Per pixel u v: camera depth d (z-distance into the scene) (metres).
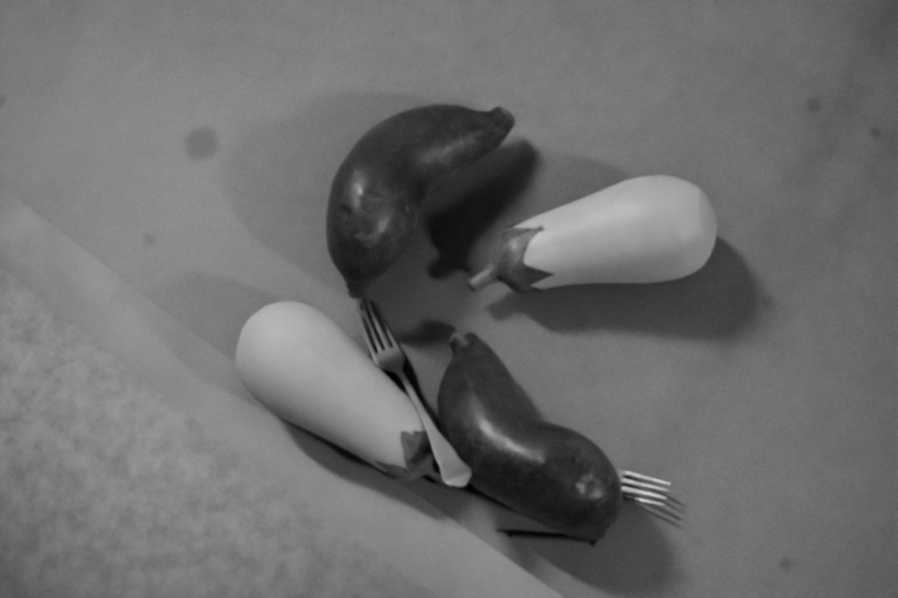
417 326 0.851
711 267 0.861
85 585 0.807
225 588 0.808
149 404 0.838
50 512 0.819
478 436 0.762
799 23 0.908
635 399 0.839
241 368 0.787
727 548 0.814
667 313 0.853
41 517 0.818
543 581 0.810
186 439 0.832
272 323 0.778
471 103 0.890
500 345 0.848
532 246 0.811
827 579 0.809
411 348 0.847
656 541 0.816
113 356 0.846
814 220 0.870
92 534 0.816
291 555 0.814
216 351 0.846
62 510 0.820
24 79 0.897
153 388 0.840
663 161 0.880
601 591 0.808
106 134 0.885
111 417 0.835
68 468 0.827
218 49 0.901
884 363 0.845
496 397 0.775
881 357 0.846
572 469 0.740
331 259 0.862
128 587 0.807
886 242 0.866
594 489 0.744
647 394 0.840
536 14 0.908
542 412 0.837
